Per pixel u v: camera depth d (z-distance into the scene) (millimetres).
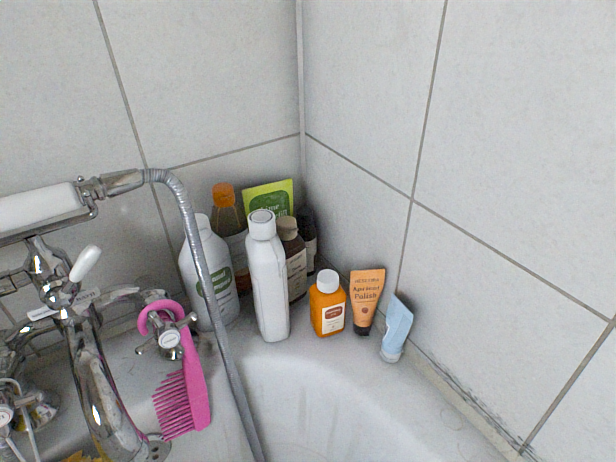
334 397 519
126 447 369
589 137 257
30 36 356
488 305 384
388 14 362
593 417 329
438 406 474
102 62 396
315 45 474
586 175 267
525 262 332
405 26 351
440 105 349
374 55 396
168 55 424
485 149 326
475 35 298
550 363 346
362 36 401
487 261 366
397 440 462
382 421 473
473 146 335
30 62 365
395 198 447
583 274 293
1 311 473
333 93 477
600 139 252
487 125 316
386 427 471
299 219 590
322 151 546
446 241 403
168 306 434
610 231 266
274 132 547
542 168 291
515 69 282
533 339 353
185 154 494
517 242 331
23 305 484
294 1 466
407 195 430
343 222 566
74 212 458
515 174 311
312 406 553
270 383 549
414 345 522
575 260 294
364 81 422
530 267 329
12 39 350
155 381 511
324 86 488
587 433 339
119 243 509
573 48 247
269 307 505
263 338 552
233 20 441
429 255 432
